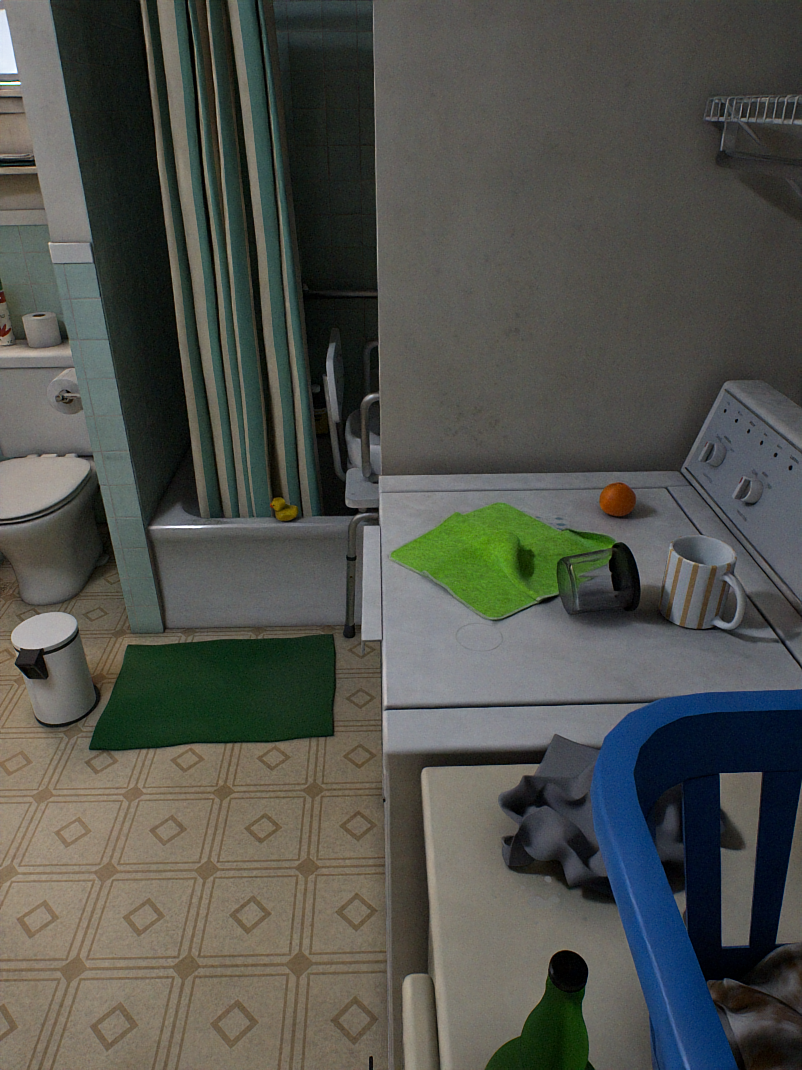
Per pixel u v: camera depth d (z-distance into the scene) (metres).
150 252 2.433
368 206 2.630
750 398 1.245
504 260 1.259
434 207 1.216
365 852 1.778
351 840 1.808
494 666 0.919
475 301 1.290
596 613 1.013
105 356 2.072
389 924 0.946
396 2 1.080
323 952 1.565
